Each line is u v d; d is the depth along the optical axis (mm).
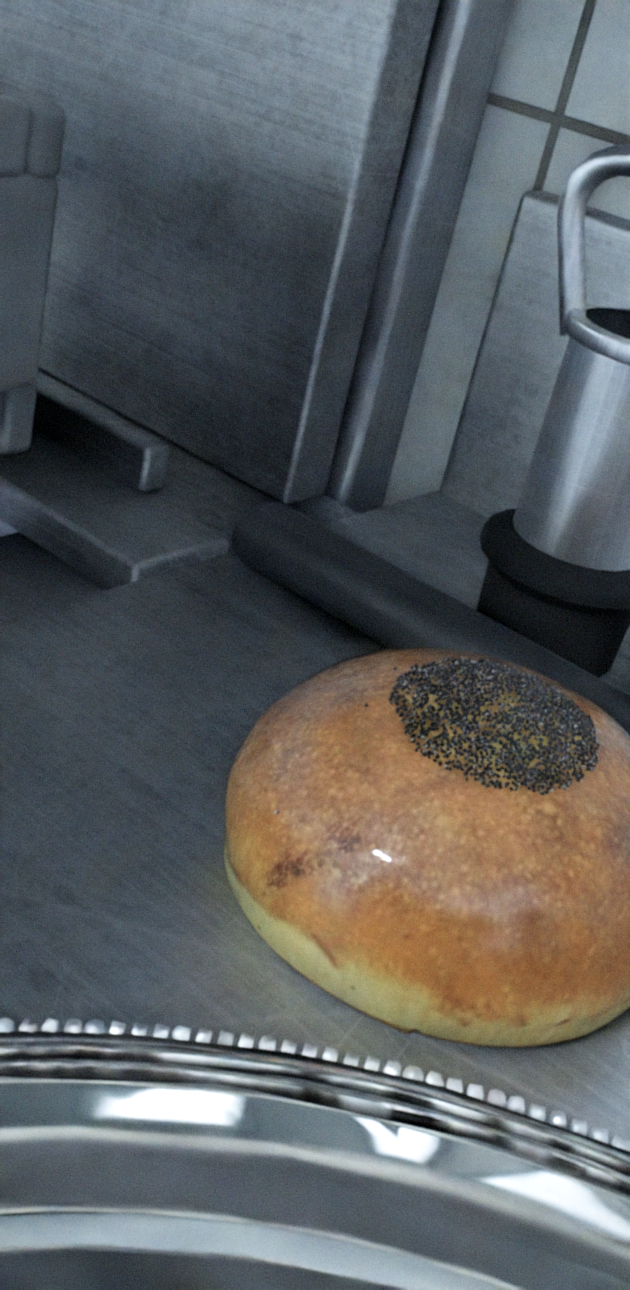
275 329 414
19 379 374
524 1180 159
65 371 483
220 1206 151
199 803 260
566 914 211
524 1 385
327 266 395
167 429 456
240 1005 215
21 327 366
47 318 482
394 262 407
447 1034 216
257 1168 156
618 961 217
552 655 314
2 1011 203
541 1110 167
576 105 383
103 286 458
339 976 216
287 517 351
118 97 432
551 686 246
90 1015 206
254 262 412
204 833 252
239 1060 160
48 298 478
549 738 227
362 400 429
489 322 408
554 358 396
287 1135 159
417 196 397
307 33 378
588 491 313
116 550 349
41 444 399
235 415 434
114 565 348
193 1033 208
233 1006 214
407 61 373
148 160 430
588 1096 214
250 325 420
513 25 390
